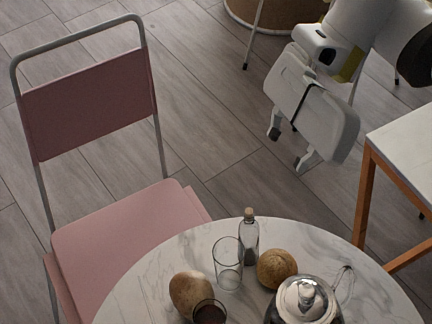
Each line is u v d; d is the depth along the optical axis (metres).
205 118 2.734
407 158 1.539
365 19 1.035
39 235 2.359
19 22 3.232
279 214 2.386
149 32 3.142
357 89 2.822
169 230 1.696
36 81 2.929
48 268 1.653
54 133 1.629
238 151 2.602
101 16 3.242
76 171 2.560
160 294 1.205
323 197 2.432
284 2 3.002
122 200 1.768
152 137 2.670
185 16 3.219
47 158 1.643
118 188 2.494
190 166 2.557
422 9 1.065
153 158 2.592
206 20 3.191
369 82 2.850
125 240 1.679
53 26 3.200
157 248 1.274
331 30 1.053
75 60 3.019
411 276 2.194
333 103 1.056
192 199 1.787
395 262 1.961
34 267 2.268
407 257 1.971
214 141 2.643
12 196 2.485
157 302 1.194
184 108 2.779
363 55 1.061
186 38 3.101
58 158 2.609
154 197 1.771
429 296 2.141
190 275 1.150
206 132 2.679
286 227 1.297
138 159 2.591
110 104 1.673
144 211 1.740
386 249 2.269
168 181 1.808
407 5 1.073
